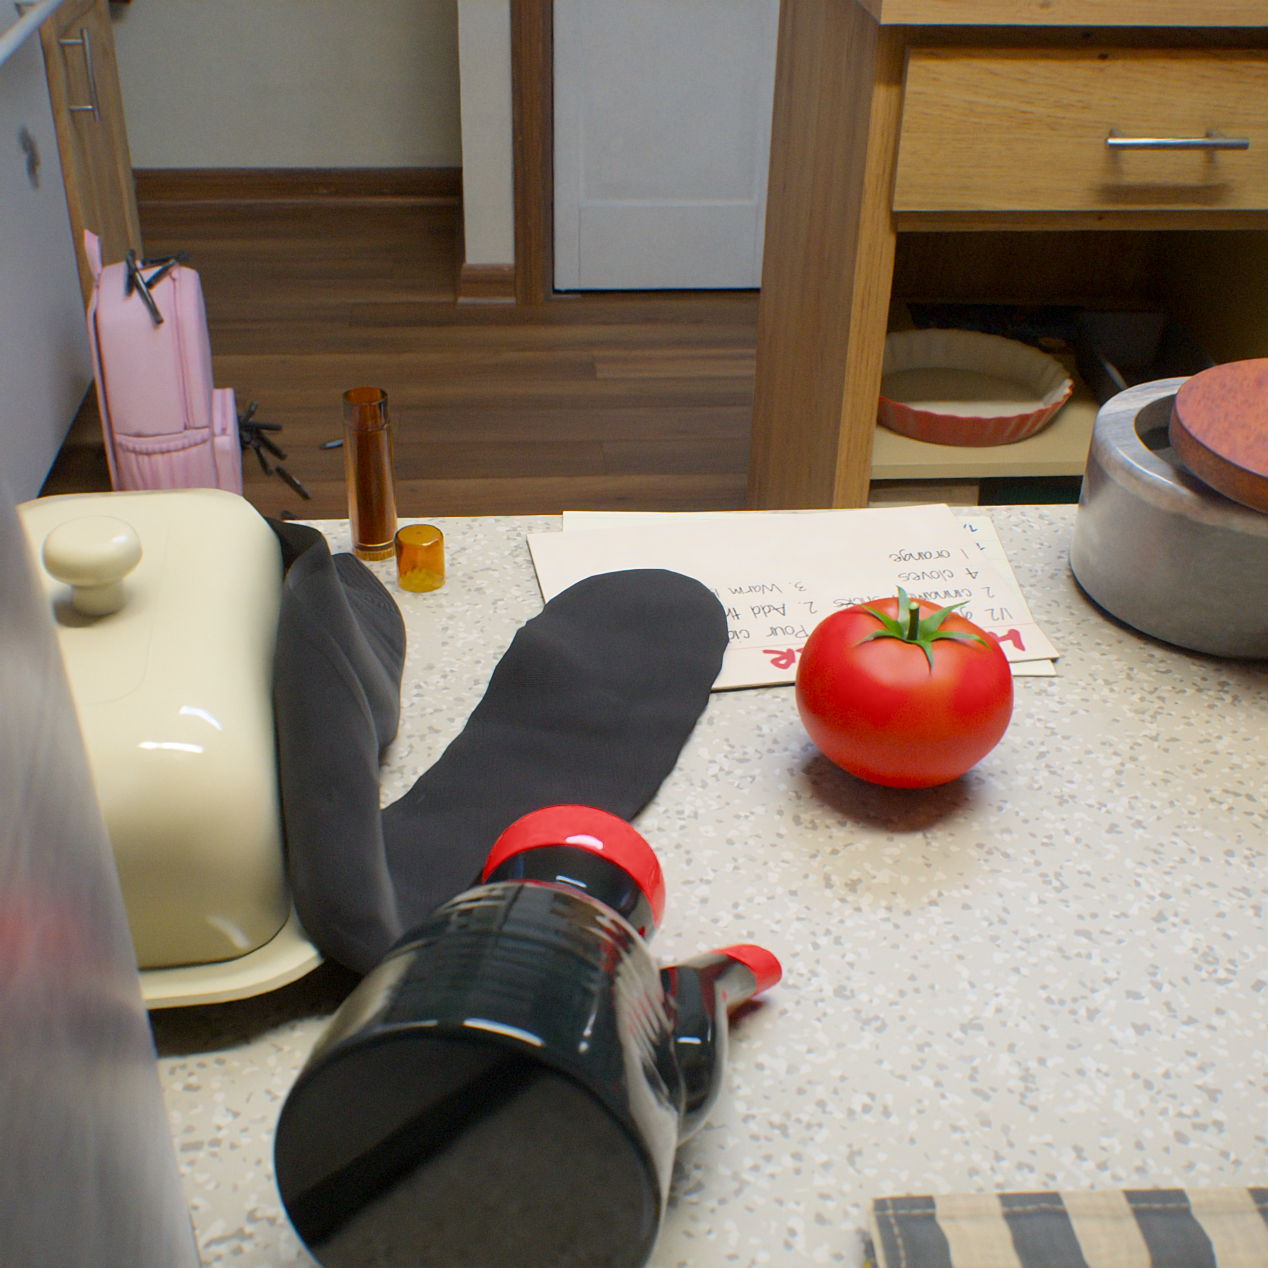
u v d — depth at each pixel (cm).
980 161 156.5
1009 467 179.2
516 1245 28.8
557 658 48.2
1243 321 195.5
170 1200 25.5
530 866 35.8
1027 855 42.9
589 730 46.4
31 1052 17.3
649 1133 28.0
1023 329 211.7
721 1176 33.9
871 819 44.0
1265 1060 37.0
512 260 323.1
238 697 38.1
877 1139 34.8
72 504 45.1
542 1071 27.3
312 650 39.4
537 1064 27.3
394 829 42.7
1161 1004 38.4
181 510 45.0
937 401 190.3
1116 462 50.9
